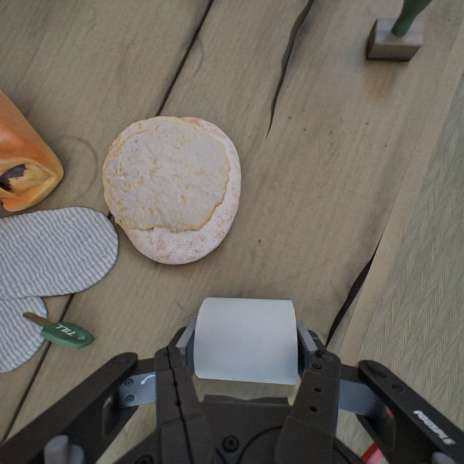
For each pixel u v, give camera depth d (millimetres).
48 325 168
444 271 1000
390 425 89
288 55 201
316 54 191
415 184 170
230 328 124
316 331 164
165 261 163
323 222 173
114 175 148
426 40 182
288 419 61
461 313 972
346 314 163
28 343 182
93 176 199
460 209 1024
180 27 209
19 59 224
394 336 988
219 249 179
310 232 173
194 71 201
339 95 184
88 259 185
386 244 167
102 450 80
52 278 187
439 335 971
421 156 172
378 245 167
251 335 121
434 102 176
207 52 202
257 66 195
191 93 199
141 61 209
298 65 191
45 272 188
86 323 183
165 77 204
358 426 960
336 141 180
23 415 179
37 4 230
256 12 202
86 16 222
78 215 191
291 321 124
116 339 179
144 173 140
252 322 125
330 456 53
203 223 152
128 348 177
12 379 184
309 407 68
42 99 215
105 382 84
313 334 135
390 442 82
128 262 185
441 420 69
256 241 177
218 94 196
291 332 120
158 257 162
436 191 1045
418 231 1031
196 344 123
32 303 186
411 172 171
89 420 74
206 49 203
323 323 164
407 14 155
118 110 205
